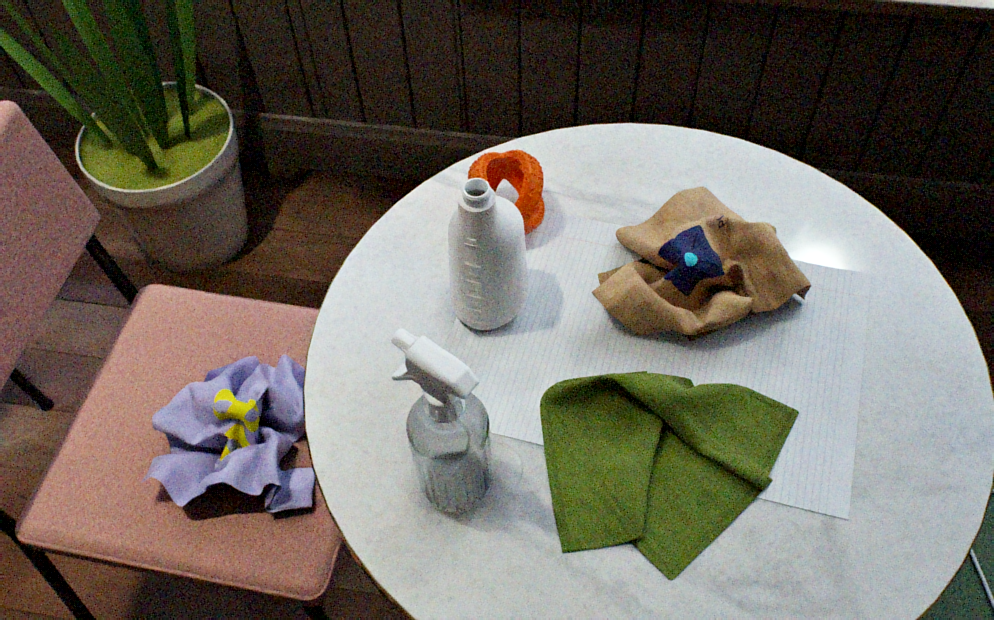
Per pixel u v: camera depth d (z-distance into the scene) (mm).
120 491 1265
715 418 959
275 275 2049
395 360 1024
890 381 987
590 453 951
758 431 958
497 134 2053
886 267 1071
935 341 1013
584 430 965
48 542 1236
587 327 1038
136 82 1710
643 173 1165
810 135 1905
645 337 1028
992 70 1711
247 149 2210
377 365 1021
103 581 1674
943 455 938
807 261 1080
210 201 1891
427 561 895
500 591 876
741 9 1699
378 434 974
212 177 1847
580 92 1919
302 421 1268
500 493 932
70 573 1684
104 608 1646
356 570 1668
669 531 902
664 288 1004
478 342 1032
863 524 900
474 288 978
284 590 1188
